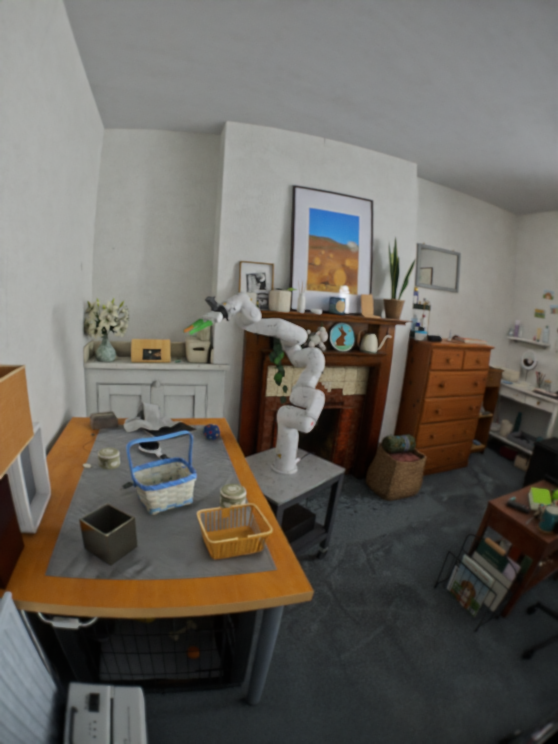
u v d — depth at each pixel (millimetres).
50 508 932
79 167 1640
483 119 1400
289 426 1523
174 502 985
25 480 895
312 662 1053
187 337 2407
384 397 2533
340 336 2395
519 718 460
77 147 1534
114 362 2190
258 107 1805
